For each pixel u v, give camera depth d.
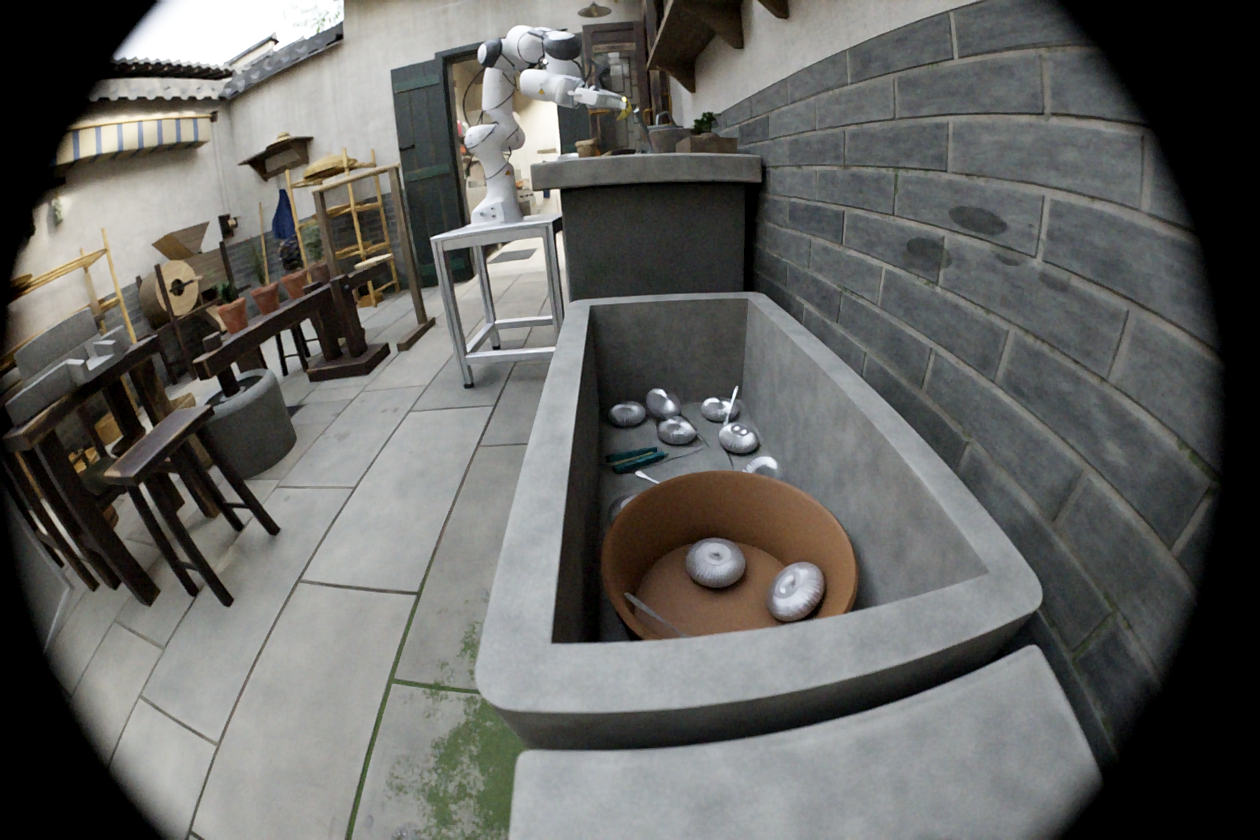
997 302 0.301
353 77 2.545
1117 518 0.167
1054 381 0.240
